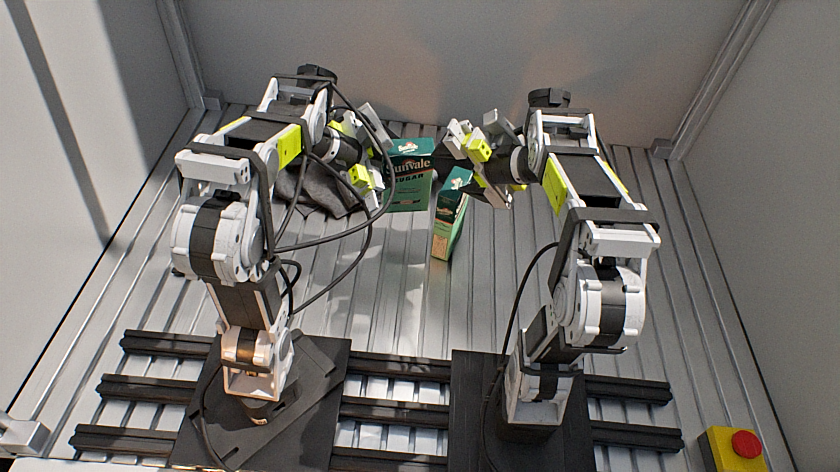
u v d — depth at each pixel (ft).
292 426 2.711
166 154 4.063
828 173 2.906
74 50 2.993
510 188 2.973
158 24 3.841
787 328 3.090
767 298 3.286
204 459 2.578
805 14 3.230
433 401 2.982
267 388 2.533
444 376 2.992
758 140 3.540
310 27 3.971
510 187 2.972
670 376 3.208
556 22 3.823
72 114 3.027
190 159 1.708
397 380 3.044
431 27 3.909
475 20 3.848
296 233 3.674
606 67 4.060
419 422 2.828
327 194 3.814
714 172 4.027
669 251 3.855
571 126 2.499
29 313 2.855
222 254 1.746
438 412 2.858
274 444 2.648
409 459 2.674
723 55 3.831
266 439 2.628
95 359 2.999
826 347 2.796
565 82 4.177
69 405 2.815
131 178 3.688
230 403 2.727
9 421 2.616
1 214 2.599
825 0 3.079
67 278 3.129
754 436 2.737
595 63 4.041
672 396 3.016
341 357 2.976
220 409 2.704
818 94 3.046
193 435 2.645
